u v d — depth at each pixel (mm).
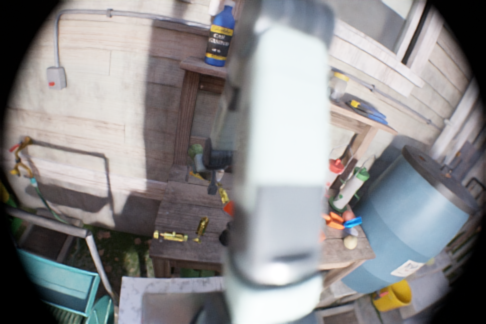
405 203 751
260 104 157
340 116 867
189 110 751
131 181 1046
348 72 805
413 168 755
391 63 722
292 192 156
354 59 745
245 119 182
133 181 1047
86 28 571
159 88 783
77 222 1195
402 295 1286
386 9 985
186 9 607
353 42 668
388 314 1272
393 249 785
